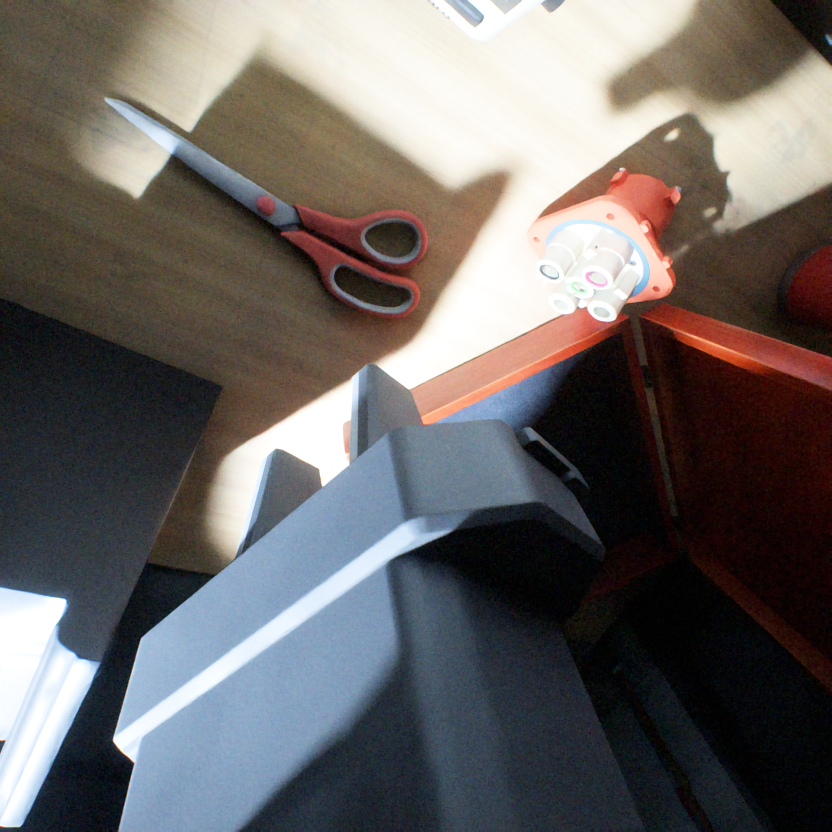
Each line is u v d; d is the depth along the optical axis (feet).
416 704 0.193
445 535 0.243
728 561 1.469
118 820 5.004
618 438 1.488
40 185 0.913
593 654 6.348
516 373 1.138
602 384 1.375
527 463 0.282
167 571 4.361
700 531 1.513
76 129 0.883
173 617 0.362
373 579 0.246
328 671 0.234
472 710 0.194
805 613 1.217
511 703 0.211
